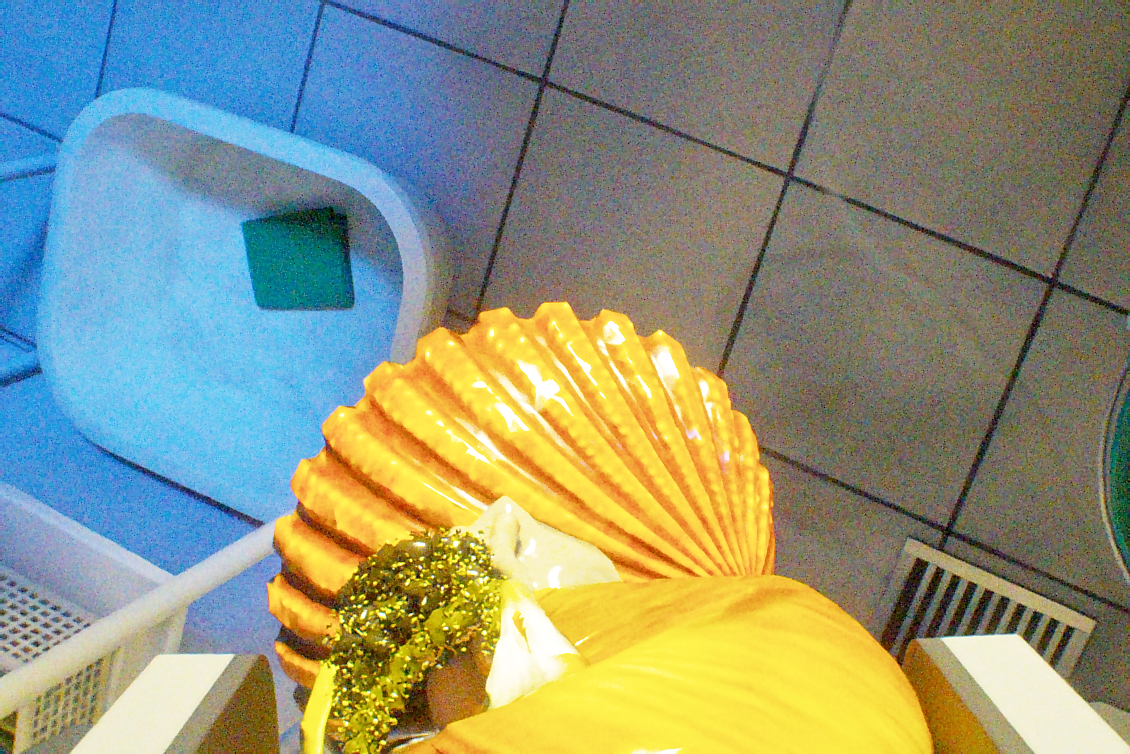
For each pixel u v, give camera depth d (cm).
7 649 74.1
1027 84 101.5
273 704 10.0
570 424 12.0
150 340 131.9
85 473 125.8
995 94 102.5
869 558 114.4
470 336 12.7
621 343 12.5
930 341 108.5
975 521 110.4
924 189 106.1
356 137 122.9
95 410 125.1
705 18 109.3
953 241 106.1
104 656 78.2
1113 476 82.0
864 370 111.0
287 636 13.2
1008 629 111.1
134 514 122.3
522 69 115.8
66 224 120.5
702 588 10.0
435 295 118.1
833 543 115.2
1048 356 105.4
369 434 12.5
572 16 113.2
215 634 110.6
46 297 123.1
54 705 75.3
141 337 131.3
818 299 111.1
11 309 142.1
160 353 132.2
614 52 112.6
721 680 7.9
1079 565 108.0
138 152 123.3
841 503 114.2
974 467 109.5
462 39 117.2
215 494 120.9
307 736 11.9
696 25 109.7
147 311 131.9
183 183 129.8
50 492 121.5
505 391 12.3
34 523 78.9
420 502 12.0
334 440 12.6
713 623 8.4
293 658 13.0
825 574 116.1
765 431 115.2
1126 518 83.4
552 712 7.9
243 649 110.0
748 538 12.7
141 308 131.3
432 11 117.6
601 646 9.6
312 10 121.7
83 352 126.5
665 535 12.2
